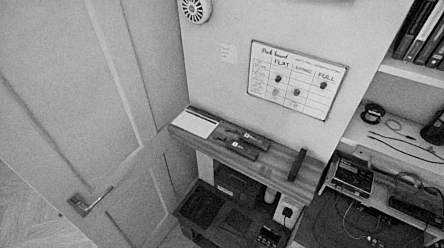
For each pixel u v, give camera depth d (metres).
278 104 0.898
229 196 1.575
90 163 0.922
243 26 0.784
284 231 1.382
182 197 1.788
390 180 1.067
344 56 0.677
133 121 1.029
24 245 1.746
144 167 1.223
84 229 1.015
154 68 1.029
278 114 0.940
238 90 0.973
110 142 0.970
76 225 0.967
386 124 0.898
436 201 0.982
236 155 0.984
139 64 0.947
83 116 0.818
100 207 1.050
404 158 0.792
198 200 1.572
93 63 0.777
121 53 0.844
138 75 0.952
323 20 0.648
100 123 0.891
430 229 0.916
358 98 0.731
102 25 0.745
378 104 0.955
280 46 0.759
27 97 0.648
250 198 1.451
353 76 0.698
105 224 1.124
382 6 0.563
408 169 0.778
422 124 0.909
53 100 0.711
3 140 0.628
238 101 1.012
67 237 1.792
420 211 0.934
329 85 0.744
